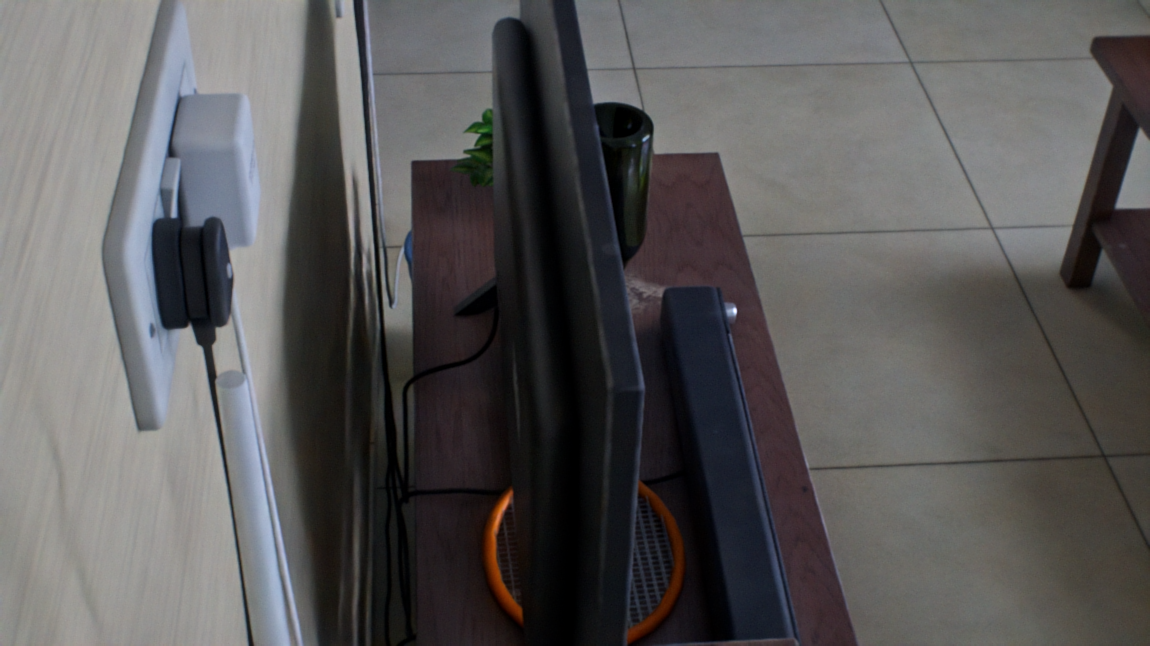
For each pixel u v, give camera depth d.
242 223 0.625
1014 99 3.243
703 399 1.704
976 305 2.714
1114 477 2.398
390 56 3.312
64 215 0.468
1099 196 2.629
